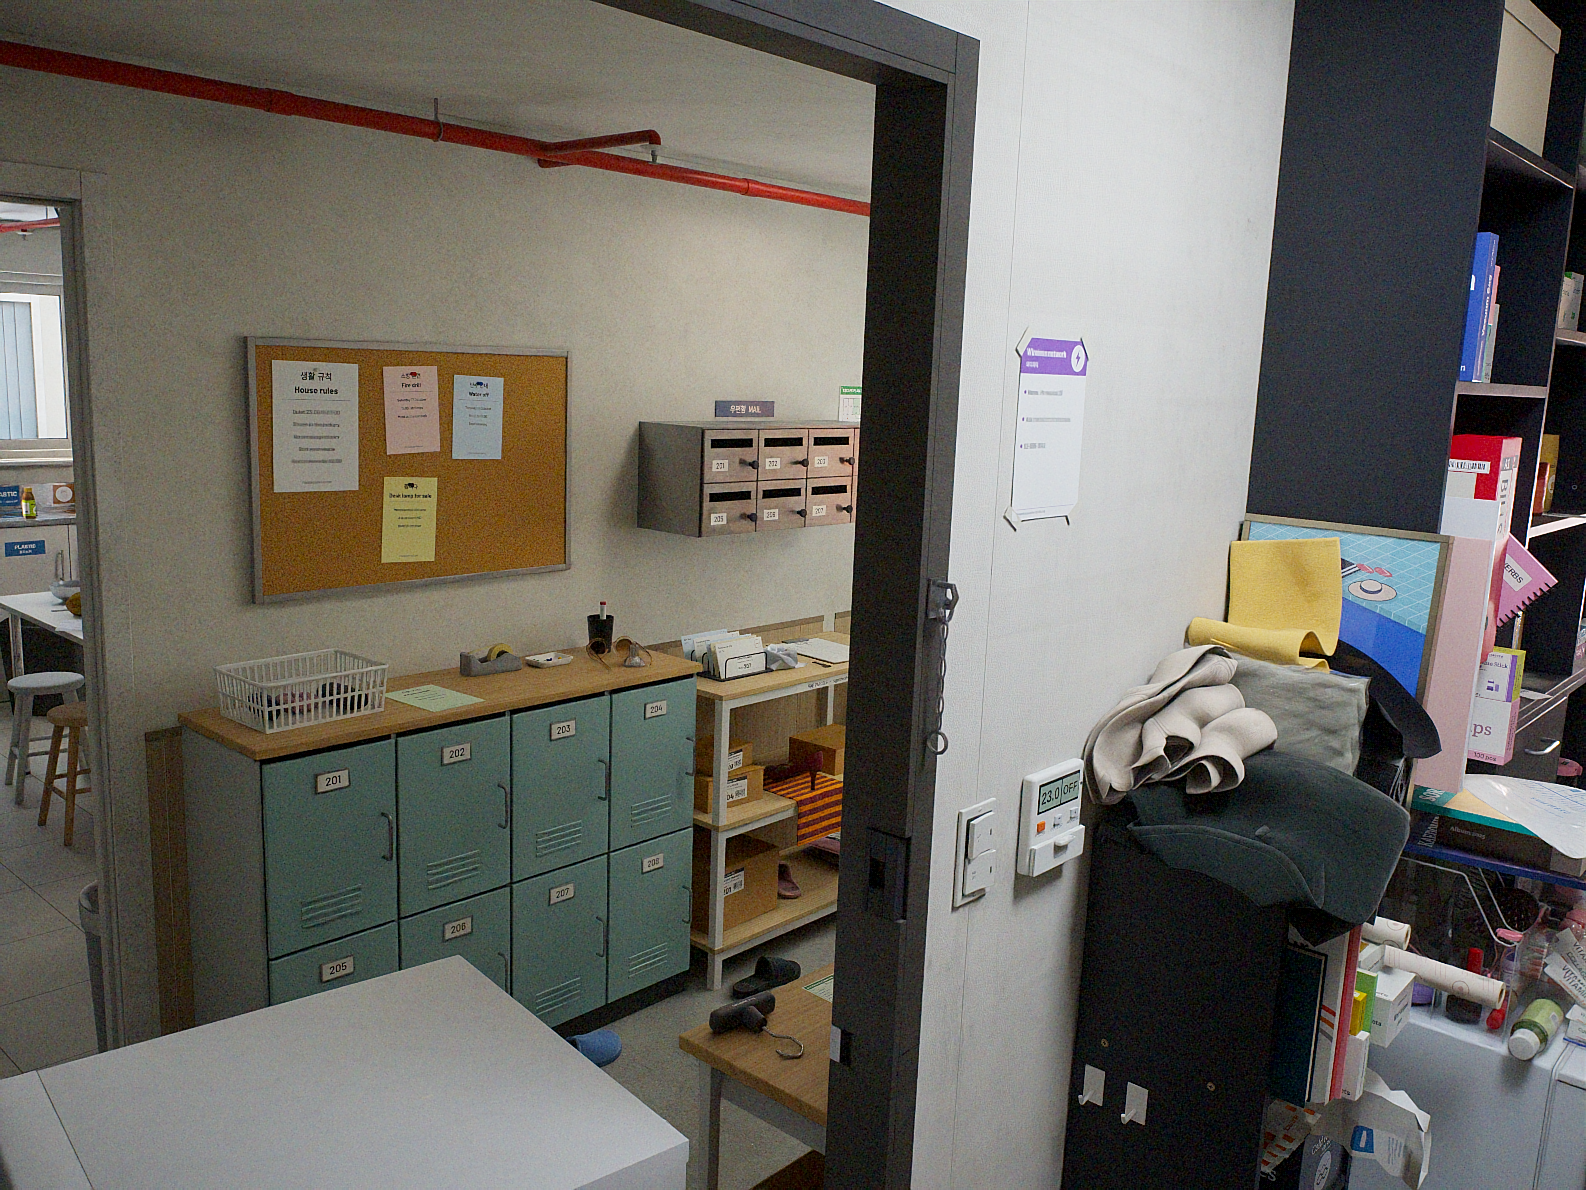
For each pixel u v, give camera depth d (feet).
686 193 12.320
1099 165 5.060
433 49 8.110
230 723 9.231
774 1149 9.843
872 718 4.837
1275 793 5.378
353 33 7.772
